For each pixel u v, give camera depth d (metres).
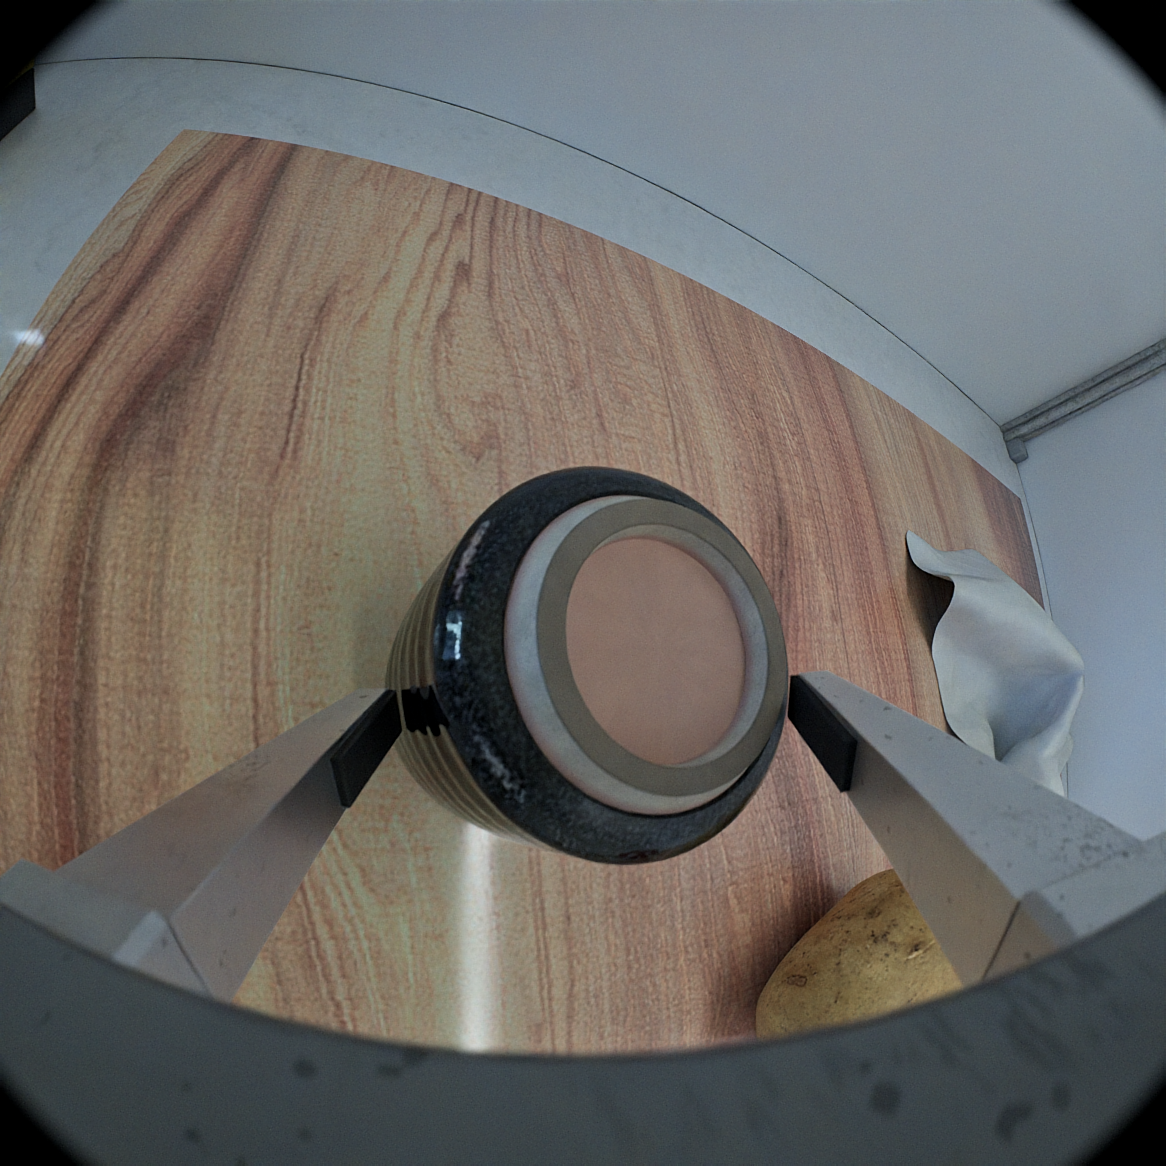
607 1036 0.158
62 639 0.119
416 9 0.188
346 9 0.180
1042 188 0.236
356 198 0.204
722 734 0.109
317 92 0.213
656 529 0.110
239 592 0.149
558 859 0.171
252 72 0.198
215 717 0.137
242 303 0.170
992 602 0.264
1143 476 0.353
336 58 0.211
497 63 0.228
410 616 0.123
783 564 0.254
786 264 0.355
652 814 0.097
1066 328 0.348
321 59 0.209
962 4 0.138
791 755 0.226
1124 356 0.349
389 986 0.136
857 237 0.327
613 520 0.103
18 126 0.120
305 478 0.167
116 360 0.143
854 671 0.259
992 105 0.195
